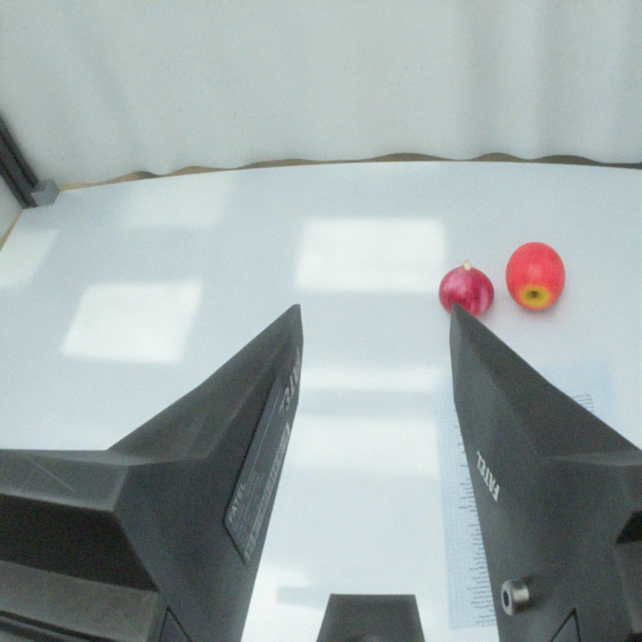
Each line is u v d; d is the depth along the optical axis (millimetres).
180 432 81
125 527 53
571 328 621
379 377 629
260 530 101
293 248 762
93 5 640
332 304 697
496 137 793
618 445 71
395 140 827
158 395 662
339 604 56
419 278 699
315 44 688
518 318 641
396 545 517
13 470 54
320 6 638
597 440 73
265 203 826
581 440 73
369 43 684
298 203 813
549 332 623
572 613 58
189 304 736
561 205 734
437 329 652
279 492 569
